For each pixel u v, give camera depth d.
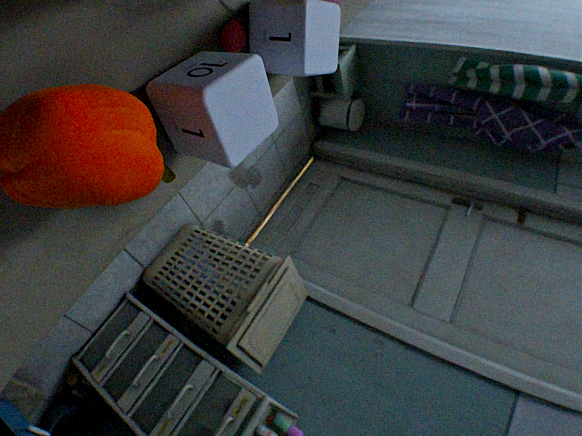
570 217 1.507
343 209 1.910
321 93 1.988
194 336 1.464
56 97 0.148
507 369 1.104
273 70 0.316
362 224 1.810
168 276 1.265
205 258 1.282
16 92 0.175
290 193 2.071
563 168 1.655
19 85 0.175
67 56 0.194
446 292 1.445
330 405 1.166
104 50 0.213
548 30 1.556
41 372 1.014
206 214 1.548
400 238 1.700
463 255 1.546
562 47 1.431
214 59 0.252
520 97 1.471
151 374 1.012
